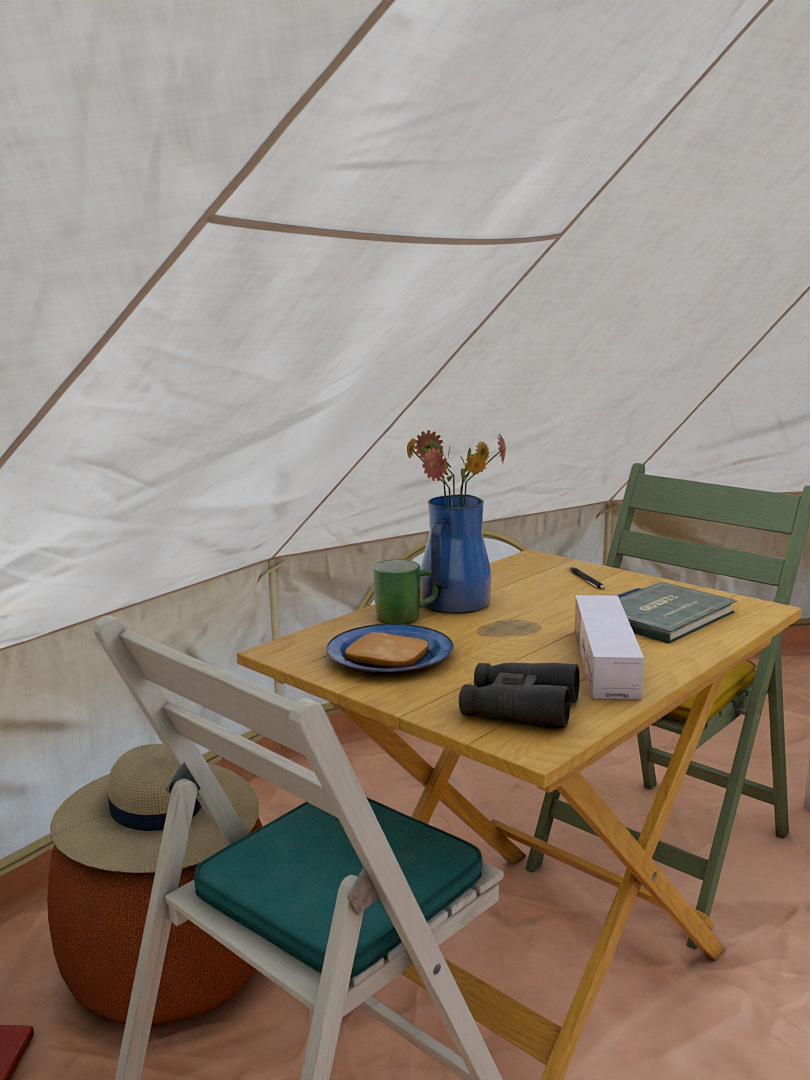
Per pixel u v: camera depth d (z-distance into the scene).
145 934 1.374
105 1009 1.685
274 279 1.220
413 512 2.593
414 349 1.711
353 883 1.138
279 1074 1.622
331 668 1.501
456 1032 1.312
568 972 1.849
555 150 1.333
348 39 0.924
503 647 1.577
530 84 1.145
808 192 1.801
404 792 2.499
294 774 1.155
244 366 1.380
